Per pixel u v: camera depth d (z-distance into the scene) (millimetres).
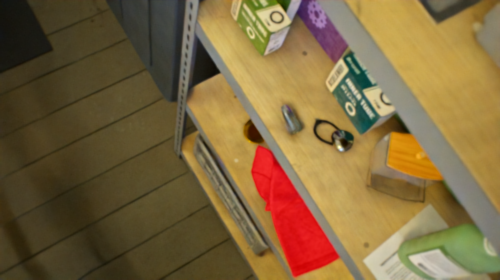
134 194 1706
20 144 1698
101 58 1853
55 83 1791
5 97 1744
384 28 516
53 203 1651
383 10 523
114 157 1737
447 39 525
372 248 849
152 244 1661
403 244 838
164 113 1821
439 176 826
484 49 529
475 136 491
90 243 1629
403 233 867
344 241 845
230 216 1634
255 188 1265
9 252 1578
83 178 1695
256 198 1257
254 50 939
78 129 1749
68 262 1598
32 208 1635
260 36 896
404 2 532
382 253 849
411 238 866
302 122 906
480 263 670
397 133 839
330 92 936
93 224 1651
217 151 1281
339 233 848
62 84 1794
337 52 926
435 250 731
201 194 1744
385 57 506
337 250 873
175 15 1193
